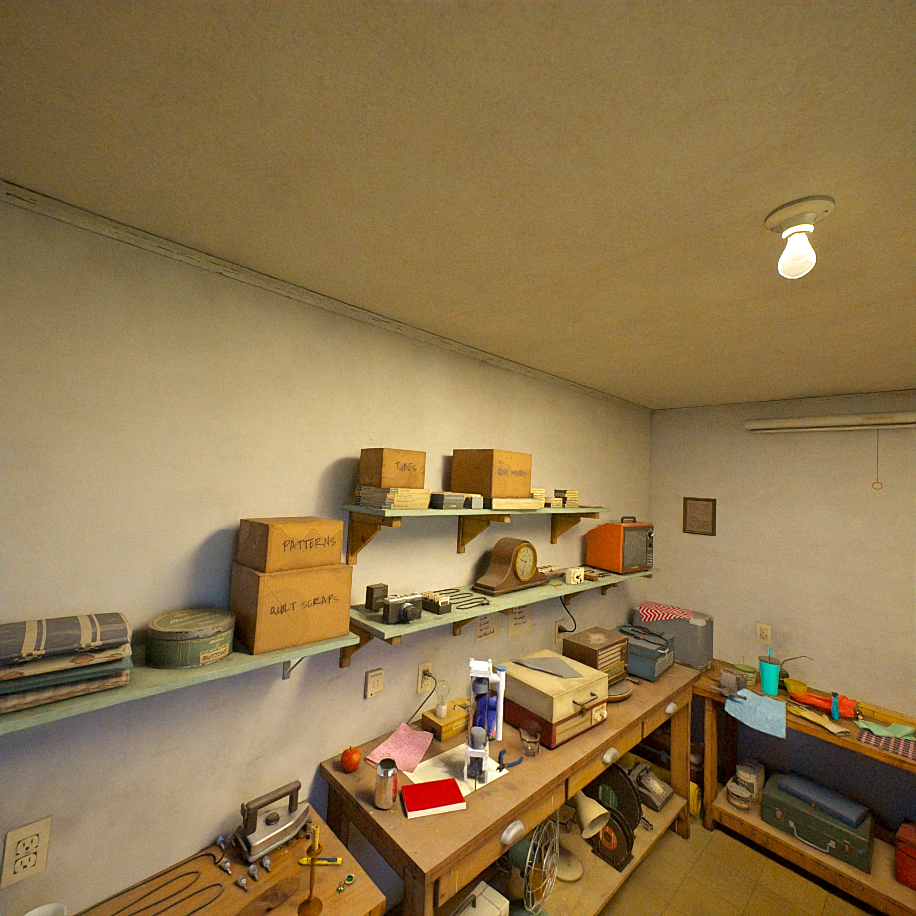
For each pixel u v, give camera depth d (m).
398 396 1.790
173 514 1.261
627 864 2.023
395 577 1.782
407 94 0.725
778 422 2.784
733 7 0.581
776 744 2.758
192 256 1.282
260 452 1.422
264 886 1.208
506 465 1.818
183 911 1.138
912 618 2.391
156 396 1.233
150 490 1.224
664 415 3.352
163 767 1.252
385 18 0.611
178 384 1.269
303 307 1.519
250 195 1.009
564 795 1.622
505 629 2.247
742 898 2.139
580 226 1.058
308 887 1.210
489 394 2.162
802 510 2.735
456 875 1.256
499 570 1.924
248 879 1.227
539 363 2.253
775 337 1.735
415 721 1.840
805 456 2.743
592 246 1.142
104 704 0.926
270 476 1.443
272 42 0.654
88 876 1.149
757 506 2.898
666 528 3.286
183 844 1.288
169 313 1.255
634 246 1.134
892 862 2.227
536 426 2.423
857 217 0.989
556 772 1.568
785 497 2.798
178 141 0.860
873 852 2.278
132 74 0.724
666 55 0.644
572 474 2.669
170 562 1.257
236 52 0.673
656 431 3.386
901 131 0.763
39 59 0.712
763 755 2.801
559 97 0.716
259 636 1.171
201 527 1.309
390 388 1.764
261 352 1.424
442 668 1.956
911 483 2.424
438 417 1.937
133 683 0.991
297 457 1.504
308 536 1.299
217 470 1.337
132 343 1.198
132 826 1.207
